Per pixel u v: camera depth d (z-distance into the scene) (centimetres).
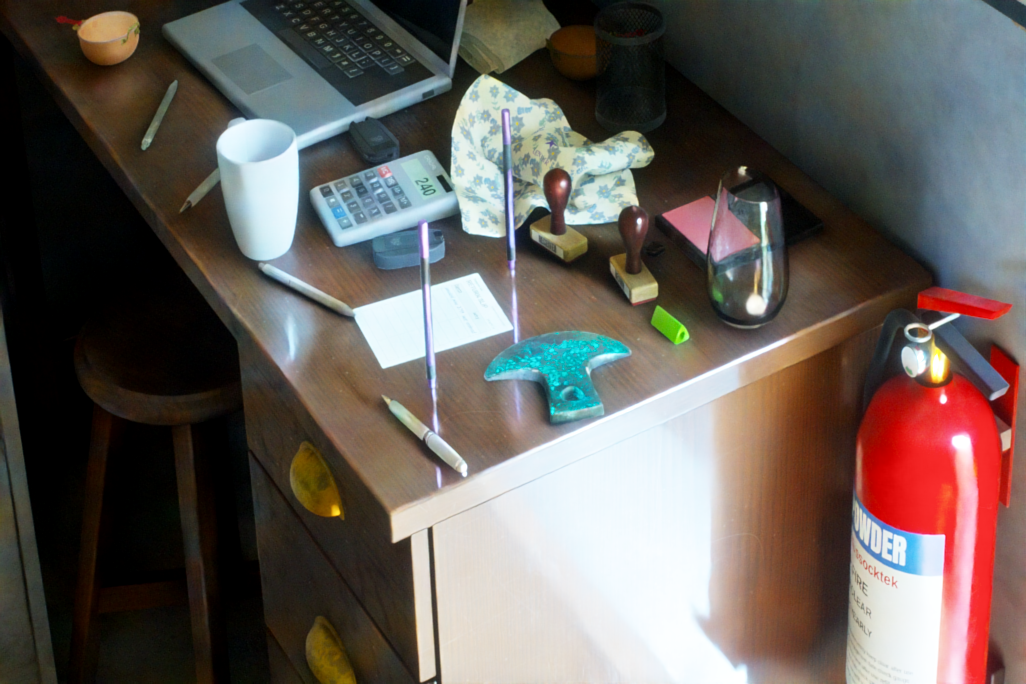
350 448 212.8
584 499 220.6
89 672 306.7
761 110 254.9
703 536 231.2
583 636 227.4
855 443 238.1
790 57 247.0
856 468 224.8
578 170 240.0
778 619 241.9
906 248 236.4
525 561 219.5
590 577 224.9
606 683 231.7
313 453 229.3
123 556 329.8
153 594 302.3
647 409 217.0
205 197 248.9
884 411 220.9
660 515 226.8
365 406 217.8
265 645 313.7
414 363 222.9
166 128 261.2
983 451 219.0
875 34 232.0
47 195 343.4
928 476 217.8
